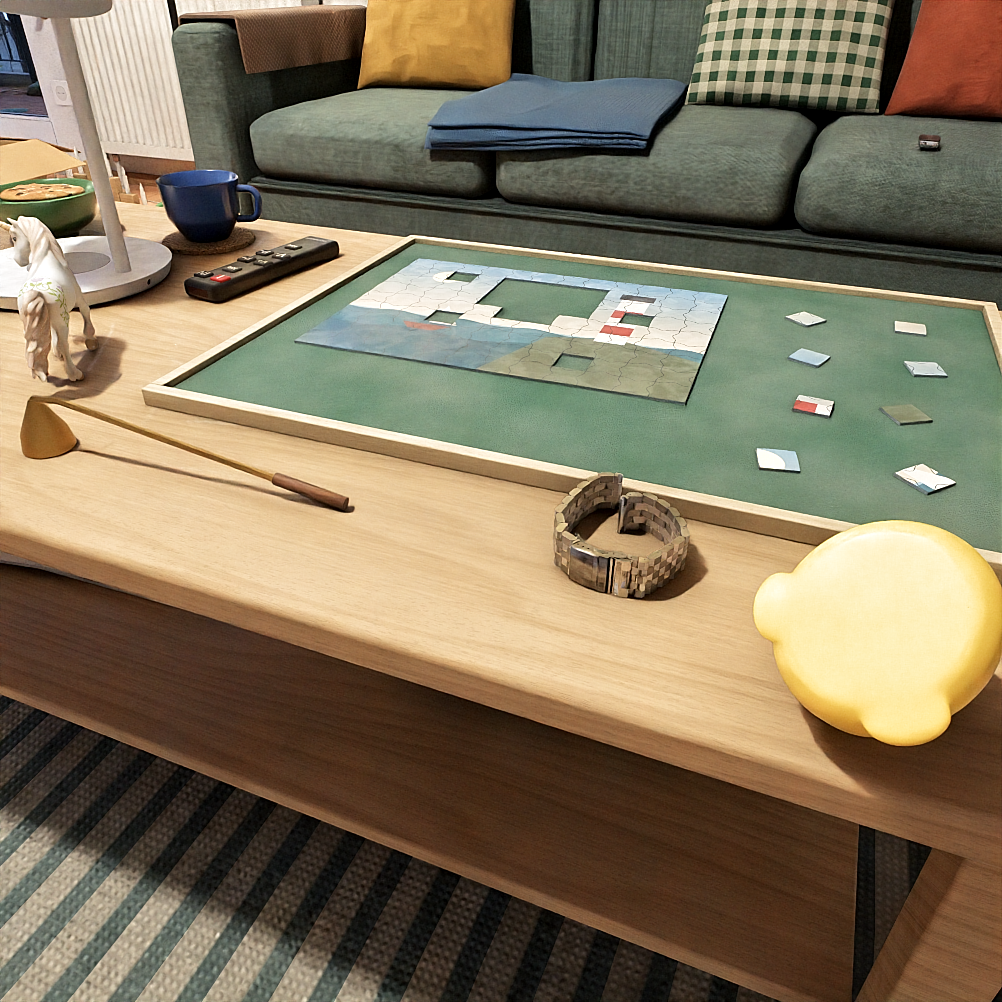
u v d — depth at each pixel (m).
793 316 0.692
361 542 0.434
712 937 0.520
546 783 0.618
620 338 0.649
